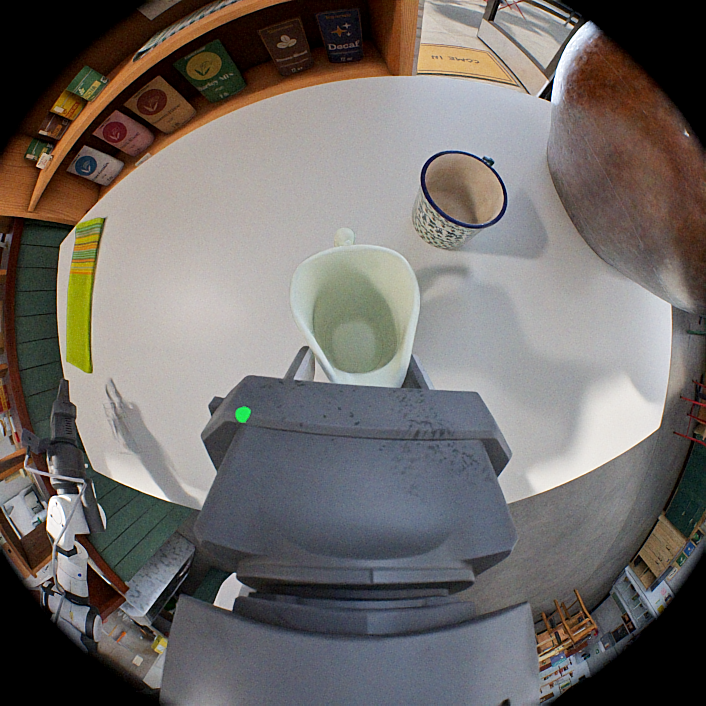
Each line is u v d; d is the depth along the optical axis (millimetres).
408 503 54
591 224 186
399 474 62
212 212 293
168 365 331
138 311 326
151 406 348
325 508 51
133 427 364
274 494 53
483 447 71
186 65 237
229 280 304
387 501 54
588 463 289
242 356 316
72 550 105
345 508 52
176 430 347
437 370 295
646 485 943
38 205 219
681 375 787
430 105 241
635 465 945
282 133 268
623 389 265
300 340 305
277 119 264
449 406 84
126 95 242
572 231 247
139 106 278
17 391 238
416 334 292
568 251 253
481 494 55
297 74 410
